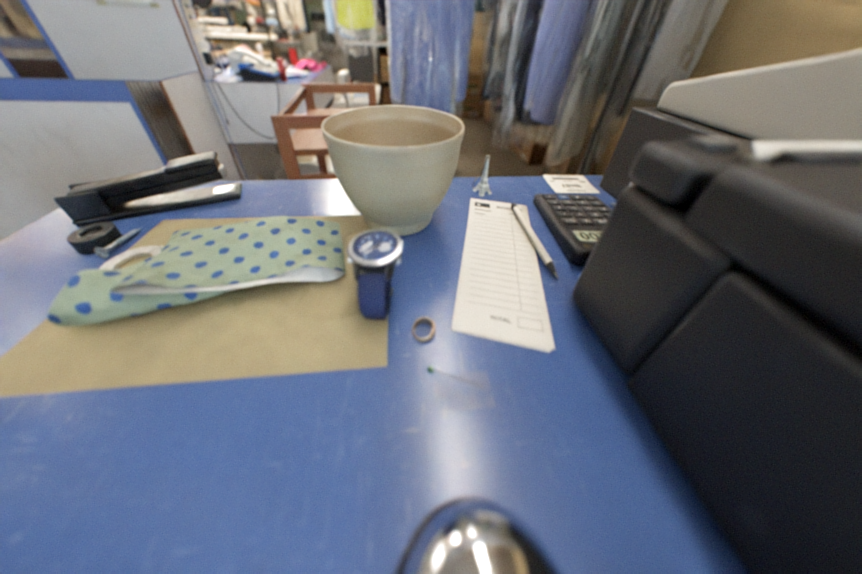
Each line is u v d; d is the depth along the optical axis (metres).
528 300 0.253
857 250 0.092
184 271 0.230
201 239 0.265
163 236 0.308
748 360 0.122
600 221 0.329
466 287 0.263
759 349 0.118
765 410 0.117
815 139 0.229
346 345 0.213
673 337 0.156
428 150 0.241
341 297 0.250
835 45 1.210
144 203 0.345
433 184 0.270
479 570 0.096
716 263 0.135
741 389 0.125
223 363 0.198
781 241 0.110
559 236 0.320
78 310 0.204
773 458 0.115
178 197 0.359
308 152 0.924
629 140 0.389
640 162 0.172
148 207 0.338
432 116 0.345
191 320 0.225
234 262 0.248
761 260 0.117
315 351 0.208
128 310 0.216
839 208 0.099
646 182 0.169
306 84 1.267
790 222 0.107
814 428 0.103
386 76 4.274
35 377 0.186
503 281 0.271
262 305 0.239
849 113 0.211
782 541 0.113
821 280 0.100
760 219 0.116
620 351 0.194
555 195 0.392
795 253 0.106
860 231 0.092
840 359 0.097
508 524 0.110
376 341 0.216
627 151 0.393
